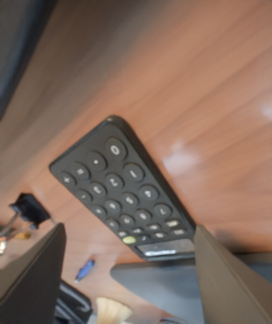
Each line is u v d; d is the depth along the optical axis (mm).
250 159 89
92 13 67
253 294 62
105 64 78
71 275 325
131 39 69
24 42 61
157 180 105
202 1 58
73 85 88
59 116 102
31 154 131
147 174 103
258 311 58
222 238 136
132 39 69
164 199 113
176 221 123
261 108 73
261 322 56
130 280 217
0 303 54
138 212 128
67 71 84
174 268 165
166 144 96
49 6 55
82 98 91
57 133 111
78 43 75
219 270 80
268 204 104
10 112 110
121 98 86
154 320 387
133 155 97
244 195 104
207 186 107
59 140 114
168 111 84
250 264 128
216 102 76
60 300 404
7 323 57
